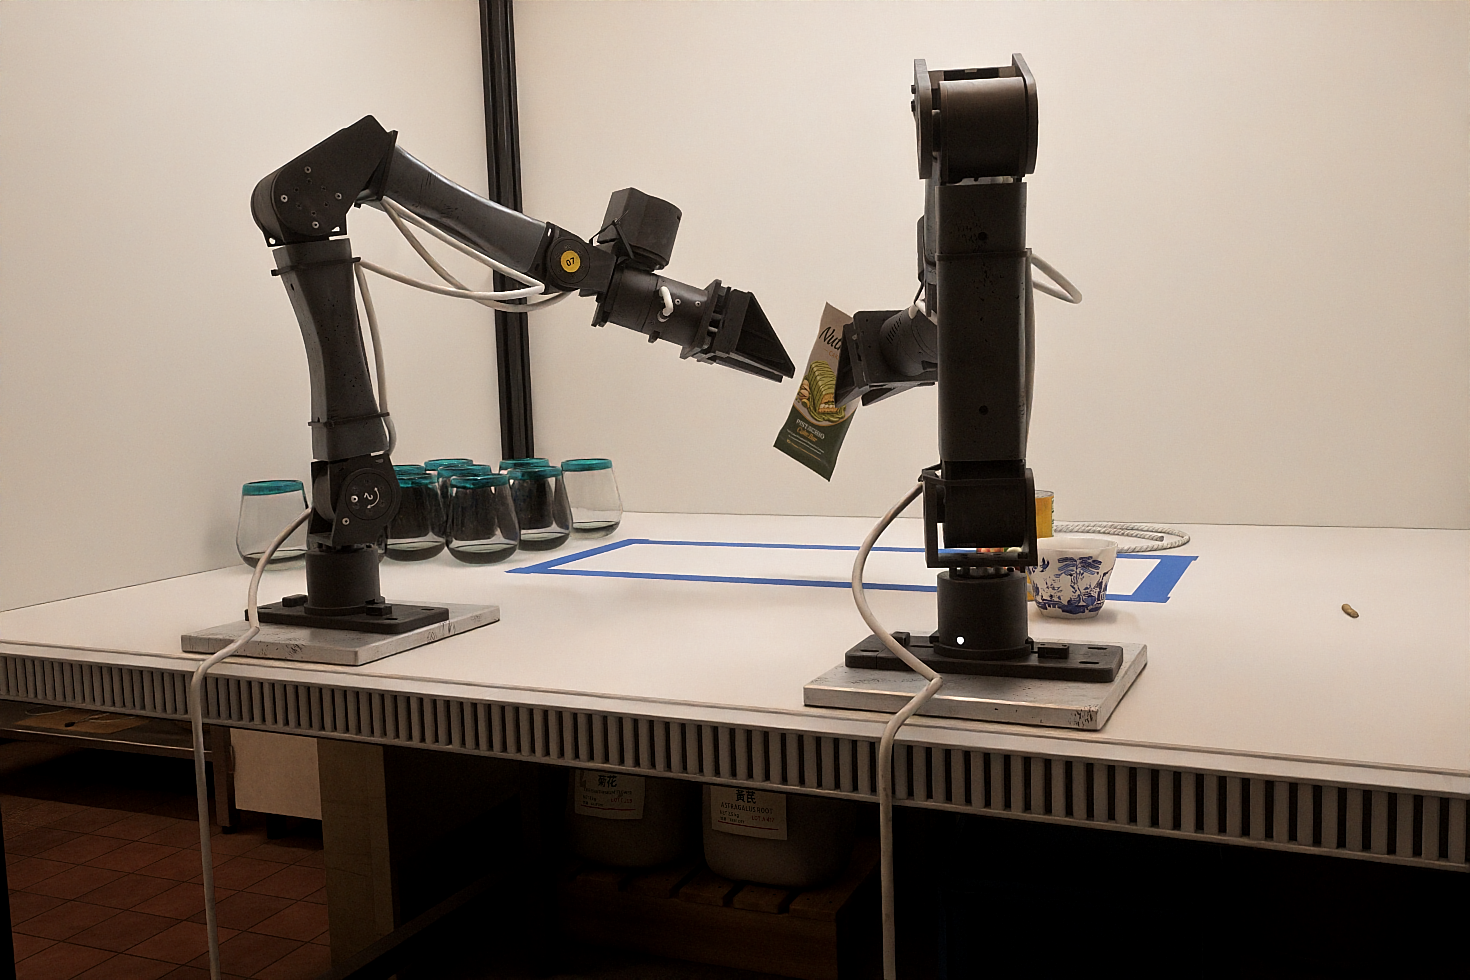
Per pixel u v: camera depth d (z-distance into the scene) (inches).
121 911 104.00
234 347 67.02
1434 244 64.72
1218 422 69.83
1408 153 64.80
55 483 57.95
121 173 60.82
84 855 116.65
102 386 60.05
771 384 80.64
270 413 69.27
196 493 64.95
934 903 100.35
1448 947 90.25
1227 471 69.89
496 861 99.77
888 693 35.04
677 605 51.95
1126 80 70.07
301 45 70.96
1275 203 67.58
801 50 77.64
